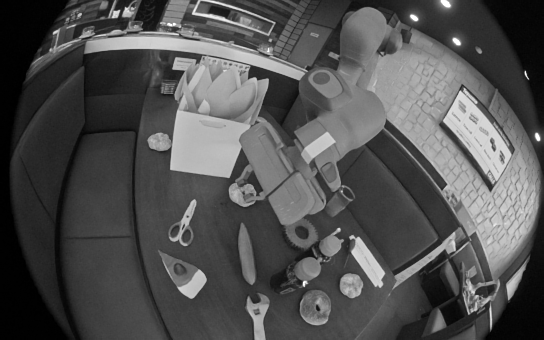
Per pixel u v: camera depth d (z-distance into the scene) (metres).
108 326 0.186
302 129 0.312
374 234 0.962
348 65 0.392
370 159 0.987
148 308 0.356
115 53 0.507
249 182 0.628
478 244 1.061
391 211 0.879
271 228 0.526
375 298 0.449
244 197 0.350
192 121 0.424
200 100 0.415
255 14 2.842
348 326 0.345
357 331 0.334
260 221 0.528
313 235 0.551
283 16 3.134
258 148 0.348
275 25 3.273
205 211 0.468
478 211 1.273
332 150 0.293
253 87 0.426
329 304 0.371
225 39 3.077
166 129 0.626
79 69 0.343
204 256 0.375
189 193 0.484
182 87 0.381
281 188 0.322
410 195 0.832
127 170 0.695
